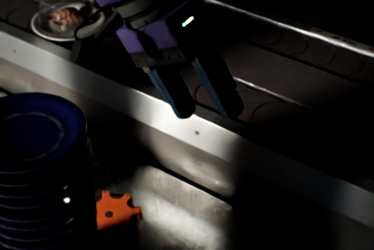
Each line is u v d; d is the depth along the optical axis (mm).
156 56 672
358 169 1010
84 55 627
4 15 1356
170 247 1081
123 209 1093
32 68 1304
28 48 1274
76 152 759
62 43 1268
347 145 1055
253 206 1157
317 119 1106
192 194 1179
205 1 1436
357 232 1042
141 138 1240
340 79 1195
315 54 1267
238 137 1066
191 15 641
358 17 3475
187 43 639
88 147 793
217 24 1348
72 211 789
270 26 1347
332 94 1158
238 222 1128
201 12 650
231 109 675
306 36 1319
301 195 1071
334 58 1257
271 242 1095
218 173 1164
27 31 1312
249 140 1055
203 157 1164
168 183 1200
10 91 1423
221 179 1168
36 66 1292
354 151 1044
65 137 765
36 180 719
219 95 661
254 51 1263
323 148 1048
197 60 642
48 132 771
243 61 1234
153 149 1237
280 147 1041
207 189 1207
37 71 1299
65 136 766
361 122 1097
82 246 844
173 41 632
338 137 1070
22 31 1300
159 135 1203
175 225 1120
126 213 1086
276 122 1097
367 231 1028
